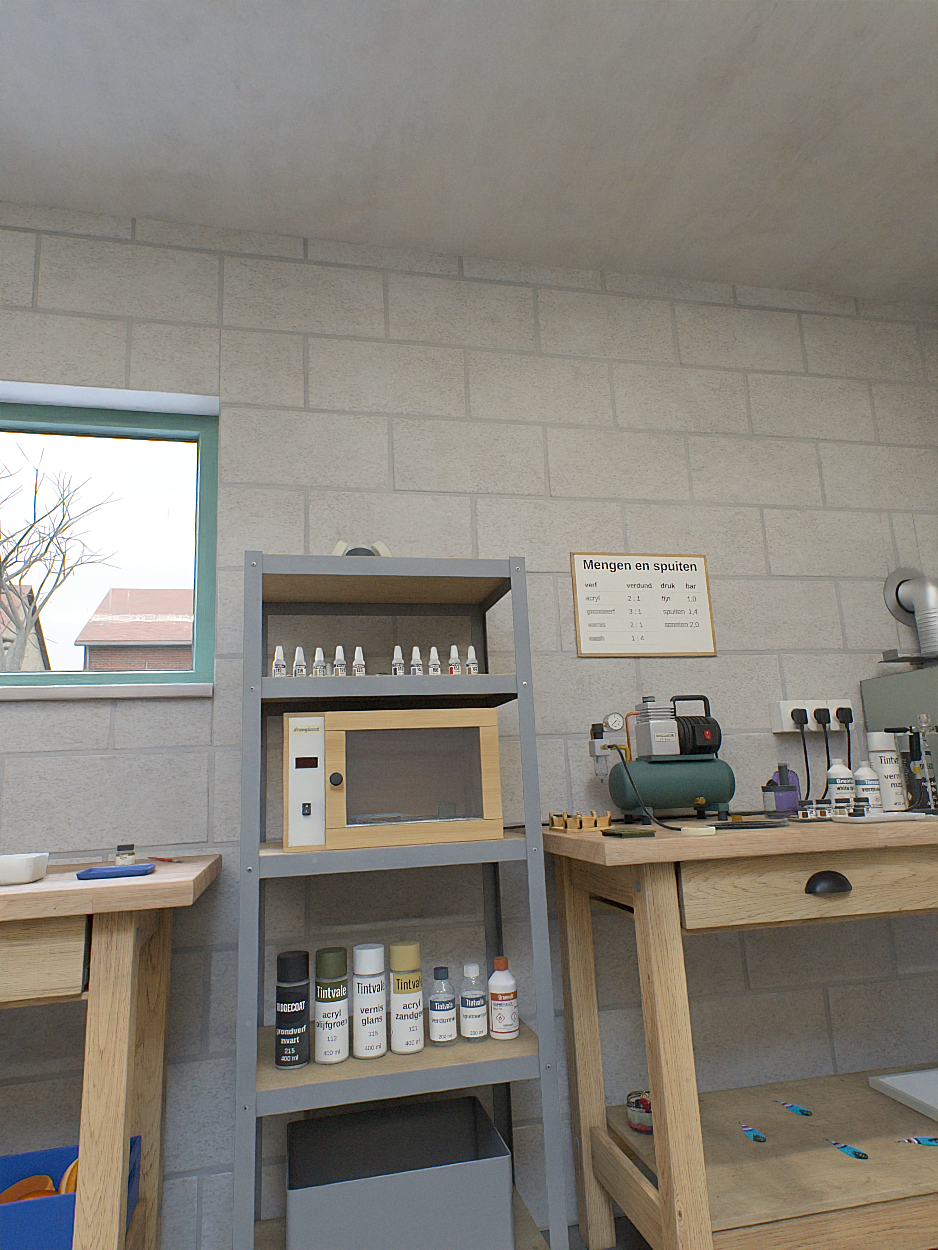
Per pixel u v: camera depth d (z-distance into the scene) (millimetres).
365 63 1670
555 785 2010
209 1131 1685
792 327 2492
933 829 1520
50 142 1837
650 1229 1461
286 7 1547
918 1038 2085
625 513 2222
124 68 1661
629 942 1967
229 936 1770
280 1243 1579
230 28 1584
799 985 2045
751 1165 1529
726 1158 1559
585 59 1684
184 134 1828
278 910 1804
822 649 2272
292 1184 1641
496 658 2046
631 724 2091
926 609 2258
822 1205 1393
